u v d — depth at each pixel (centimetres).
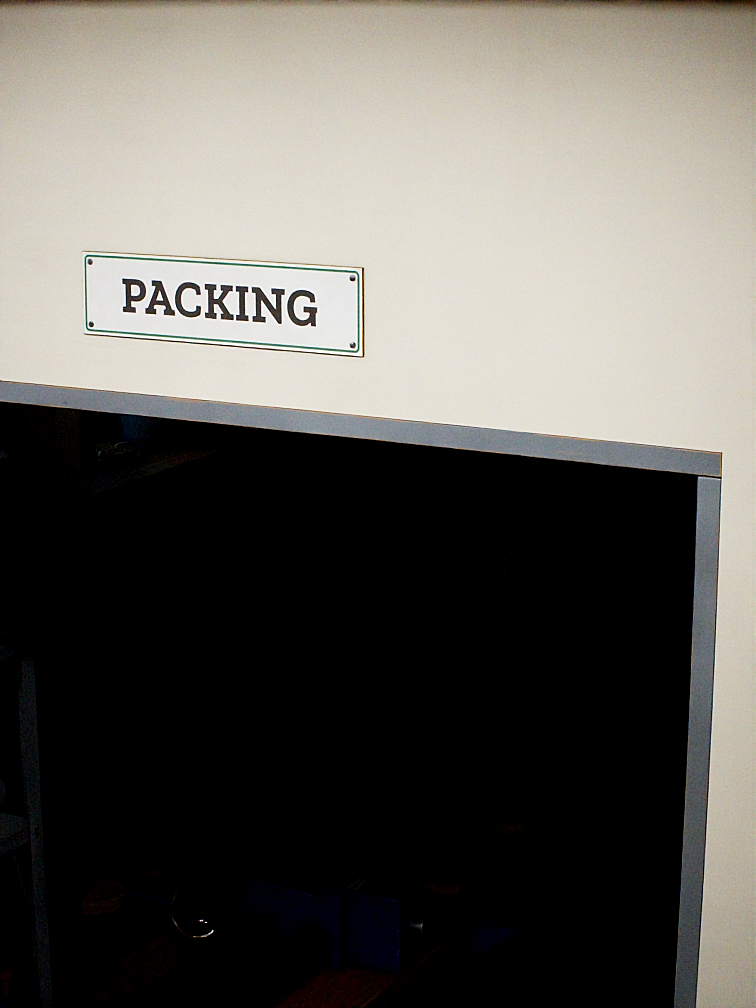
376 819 456.2
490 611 535.0
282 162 229.3
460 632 632.3
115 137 238.2
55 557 457.5
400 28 220.0
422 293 224.9
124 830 490.7
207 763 477.7
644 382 215.7
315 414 233.6
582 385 218.8
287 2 225.3
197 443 457.4
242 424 238.0
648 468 217.3
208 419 239.8
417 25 219.1
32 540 449.9
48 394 249.1
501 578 531.8
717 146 207.3
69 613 460.9
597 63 211.1
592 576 602.2
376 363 229.0
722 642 217.3
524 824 511.4
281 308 232.5
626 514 596.2
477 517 634.0
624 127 211.2
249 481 522.3
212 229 234.9
